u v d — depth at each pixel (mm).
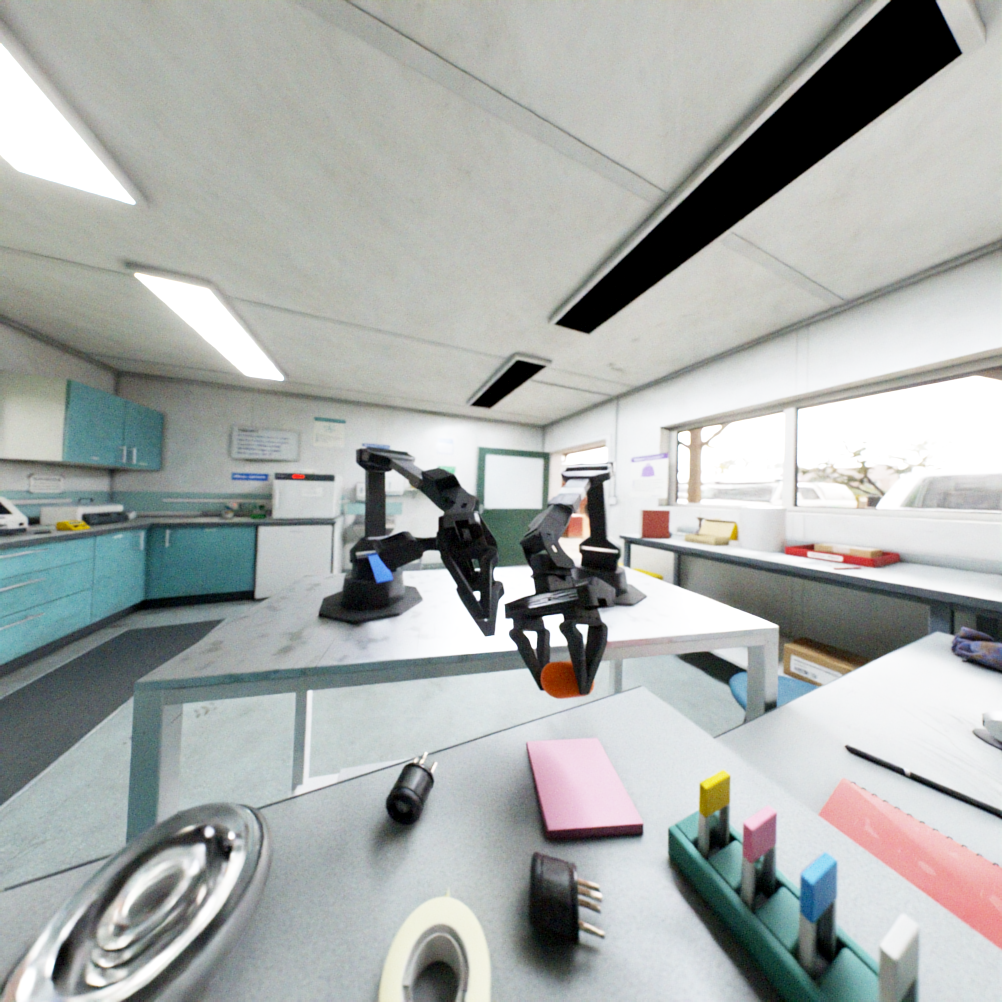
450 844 206
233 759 963
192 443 2622
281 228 1077
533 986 147
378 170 877
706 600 668
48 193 966
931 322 1205
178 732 377
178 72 679
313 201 974
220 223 1062
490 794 241
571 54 639
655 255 1123
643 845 208
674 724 320
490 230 1068
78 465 2134
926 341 1214
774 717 488
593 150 812
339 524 2727
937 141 779
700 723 1160
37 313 1641
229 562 2267
